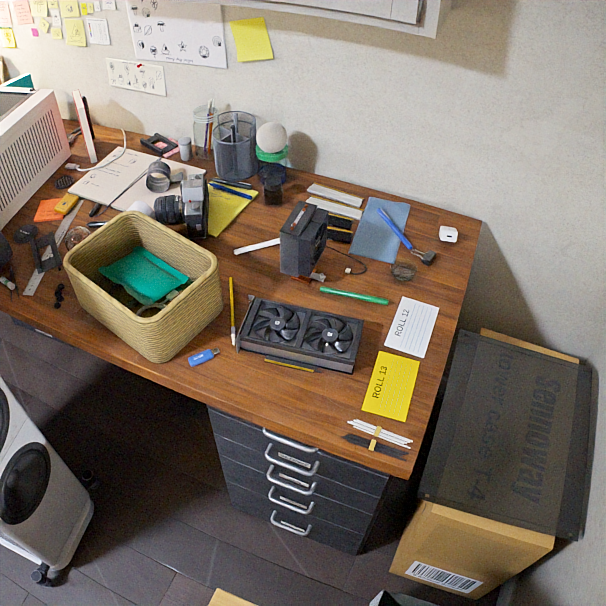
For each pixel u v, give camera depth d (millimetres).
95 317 1024
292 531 1334
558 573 1003
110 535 1460
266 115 1286
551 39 872
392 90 1102
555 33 860
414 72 1051
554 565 1048
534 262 1248
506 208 1182
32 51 1427
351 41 1059
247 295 1071
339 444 859
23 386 1798
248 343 967
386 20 826
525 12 859
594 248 1140
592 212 1082
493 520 979
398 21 819
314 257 1061
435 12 781
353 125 1207
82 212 1250
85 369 1851
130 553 1427
